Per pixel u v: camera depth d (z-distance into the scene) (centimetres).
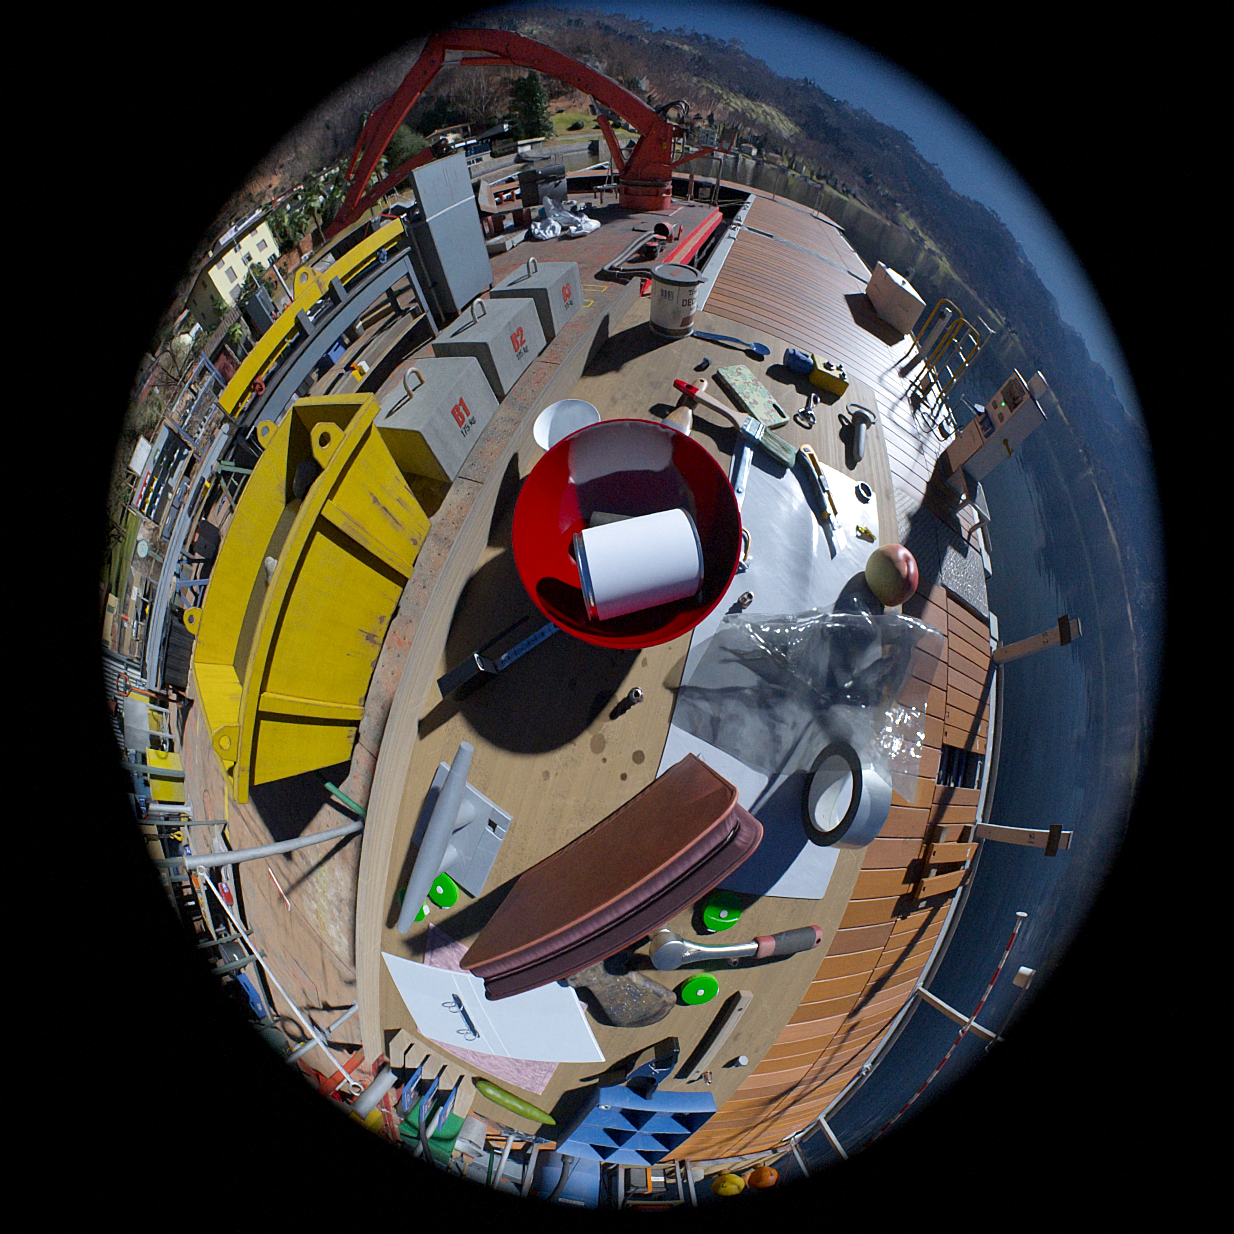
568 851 25.6
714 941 25.0
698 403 45.5
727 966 23.6
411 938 22.2
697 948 21.2
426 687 32.1
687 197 352.3
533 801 30.1
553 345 169.3
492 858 26.9
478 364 115.2
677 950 20.5
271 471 71.2
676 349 51.6
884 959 66.8
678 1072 16.4
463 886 25.4
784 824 29.3
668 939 21.2
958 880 68.1
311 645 66.0
